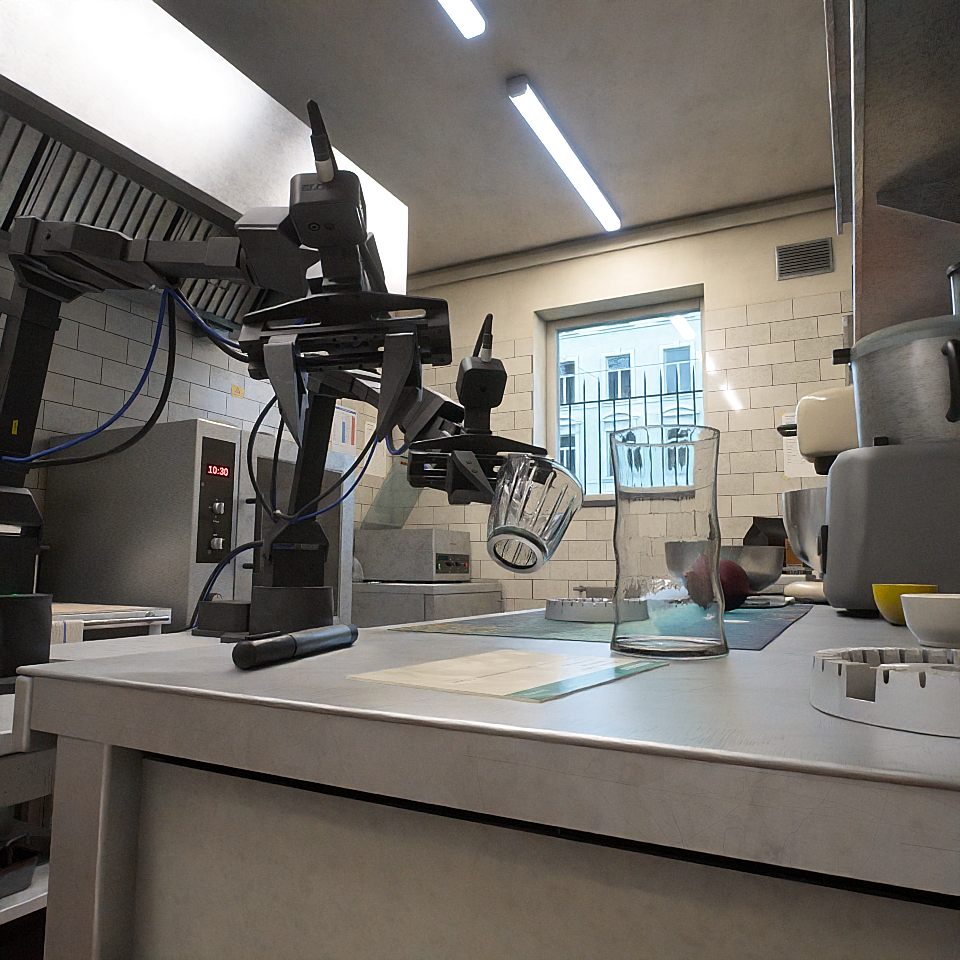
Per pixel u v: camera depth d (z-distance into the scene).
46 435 2.439
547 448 4.045
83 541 2.292
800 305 3.332
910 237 1.166
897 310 1.492
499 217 3.649
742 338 3.435
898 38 0.728
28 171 2.407
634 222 3.687
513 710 0.272
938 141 0.903
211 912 0.327
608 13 2.294
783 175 3.229
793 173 3.211
